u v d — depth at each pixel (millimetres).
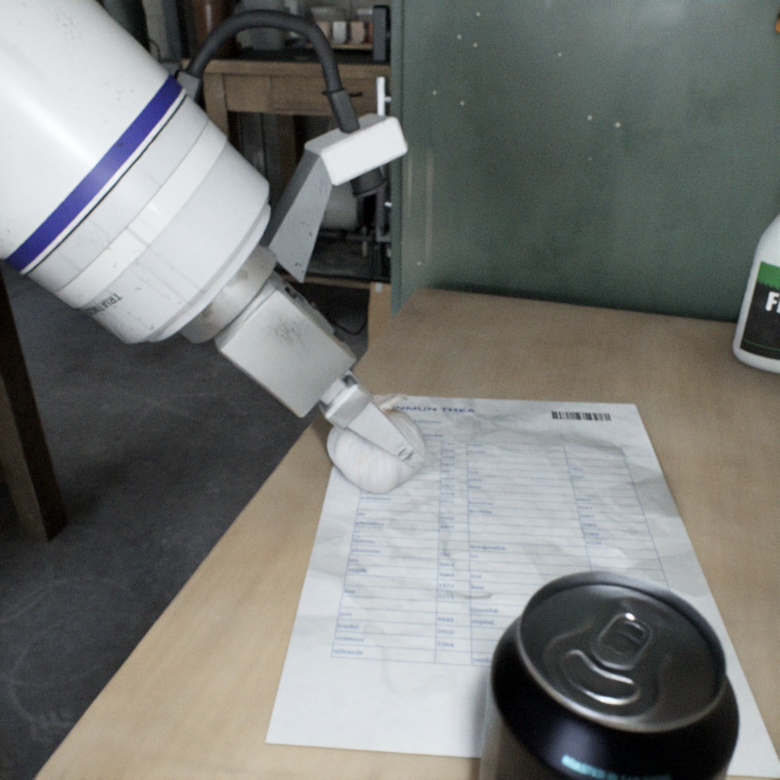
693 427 453
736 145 550
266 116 2967
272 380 327
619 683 169
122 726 276
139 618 1531
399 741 270
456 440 441
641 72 547
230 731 274
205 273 292
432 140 616
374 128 320
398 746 268
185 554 1697
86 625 1515
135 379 2418
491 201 625
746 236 576
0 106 249
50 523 1727
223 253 293
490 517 379
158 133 281
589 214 605
